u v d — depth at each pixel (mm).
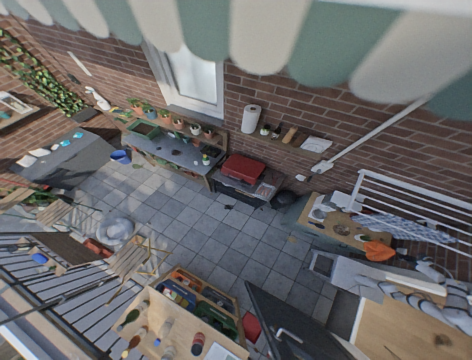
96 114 2574
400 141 856
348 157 1122
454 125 689
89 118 2526
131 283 1879
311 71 263
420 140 806
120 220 2132
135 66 1258
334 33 211
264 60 280
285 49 251
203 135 1572
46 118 2108
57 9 384
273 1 210
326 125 970
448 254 1184
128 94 1706
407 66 208
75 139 2325
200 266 1957
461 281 1033
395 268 1425
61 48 1489
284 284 1854
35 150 2082
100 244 2075
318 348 1060
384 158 997
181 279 1776
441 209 1175
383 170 1089
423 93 225
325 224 1611
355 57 223
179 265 1939
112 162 2760
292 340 964
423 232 987
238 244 2076
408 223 985
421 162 911
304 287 1837
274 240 2095
